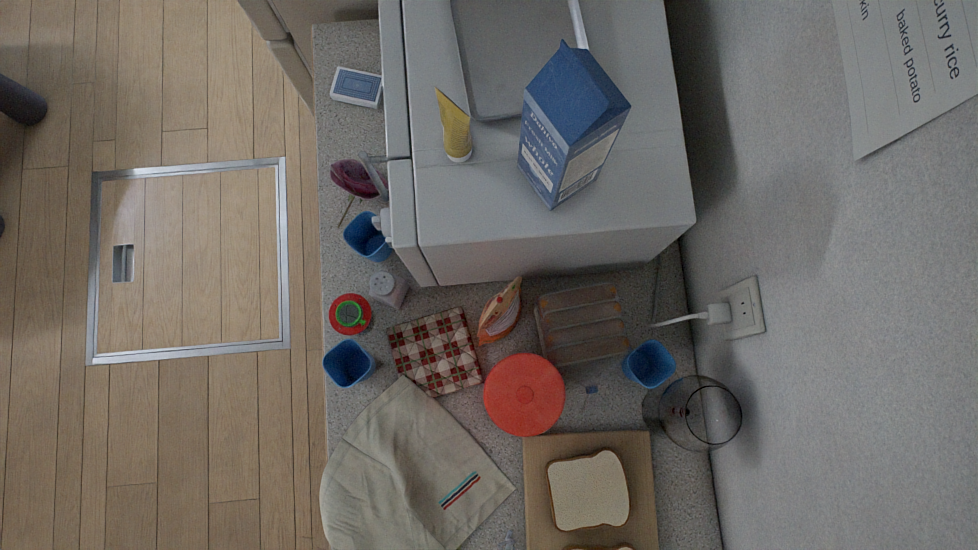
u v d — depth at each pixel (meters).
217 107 2.049
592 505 0.932
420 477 0.969
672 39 0.996
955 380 0.449
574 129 0.545
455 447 0.980
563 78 0.538
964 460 0.447
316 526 1.810
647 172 0.756
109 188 1.997
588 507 0.931
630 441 0.969
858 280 0.555
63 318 1.920
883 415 0.536
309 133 2.033
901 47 0.473
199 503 1.821
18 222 1.976
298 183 2.002
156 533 1.805
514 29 0.788
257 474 1.836
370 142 1.077
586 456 0.945
